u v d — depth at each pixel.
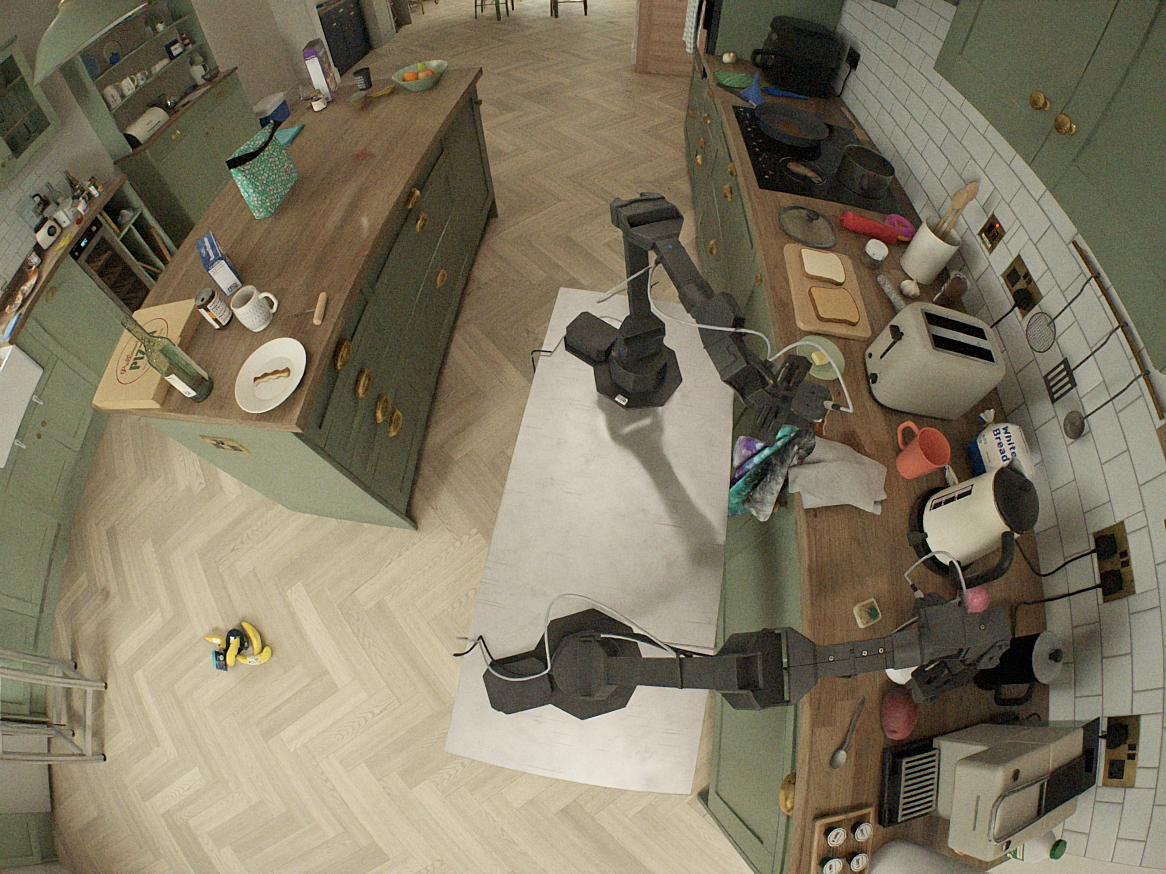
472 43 4.012
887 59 1.183
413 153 1.292
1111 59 0.218
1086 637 0.515
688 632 0.835
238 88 2.438
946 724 0.580
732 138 1.335
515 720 0.757
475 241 2.106
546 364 1.106
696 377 1.092
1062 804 0.270
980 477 0.620
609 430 1.028
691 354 1.122
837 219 1.153
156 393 0.843
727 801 0.980
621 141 2.851
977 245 0.938
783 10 1.472
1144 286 0.286
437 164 1.507
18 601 1.049
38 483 1.301
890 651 0.443
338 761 1.251
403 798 1.210
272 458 1.069
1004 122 0.486
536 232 2.389
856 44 1.368
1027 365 0.789
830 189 1.215
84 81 1.165
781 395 0.641
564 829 1.187
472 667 0.801
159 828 0.941
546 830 1.184
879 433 0.846
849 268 1.034
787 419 0.685
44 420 1.346
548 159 2.736
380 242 1.131
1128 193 0.282
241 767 1.179
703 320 0.654
